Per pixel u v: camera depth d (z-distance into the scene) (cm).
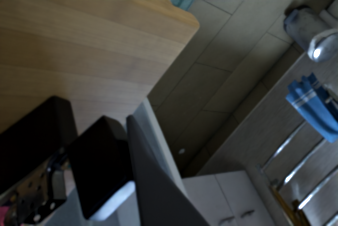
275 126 182.9
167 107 161.8
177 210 11.1
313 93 156.2
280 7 159.1
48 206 15.6
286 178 158.5
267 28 164.7
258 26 159.4
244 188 173.0
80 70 17.7
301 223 153.5
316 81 166.1
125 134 15.8
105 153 14.4
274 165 177.5
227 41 153.7
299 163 155.1
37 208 15.7
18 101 16.9
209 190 153.8
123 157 14.1
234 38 155.2
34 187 15.1
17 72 15.9
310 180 163.7
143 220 11.2
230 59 164.7
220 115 197.0
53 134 16.1
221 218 145.7
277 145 179.2
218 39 149.1
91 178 14.1
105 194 13.4
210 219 141.0
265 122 187.5
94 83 18.8
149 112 96.3
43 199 14.6
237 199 162.5
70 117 17.5
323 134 150.1
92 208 13.4
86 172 14.3
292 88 164.1
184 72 151.2
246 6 144.8
